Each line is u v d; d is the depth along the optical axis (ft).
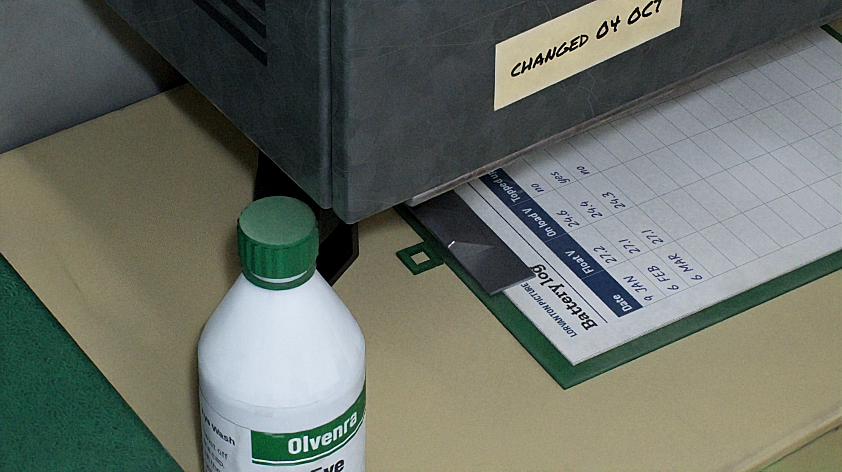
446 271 3.283
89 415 2.086
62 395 2.107
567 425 3.020
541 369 3.111
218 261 3.288
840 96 3.659
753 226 3.368
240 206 3.398
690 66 2.568
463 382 3.085
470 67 2.307
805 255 3.314
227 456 2.550
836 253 3.327
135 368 3.091
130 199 3.405
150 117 3.583
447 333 3.169
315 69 2.242
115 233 3.336
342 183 2.301
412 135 2.312
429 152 2.348
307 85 2.274
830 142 3.552
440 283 3.260
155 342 3.137
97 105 3.594
